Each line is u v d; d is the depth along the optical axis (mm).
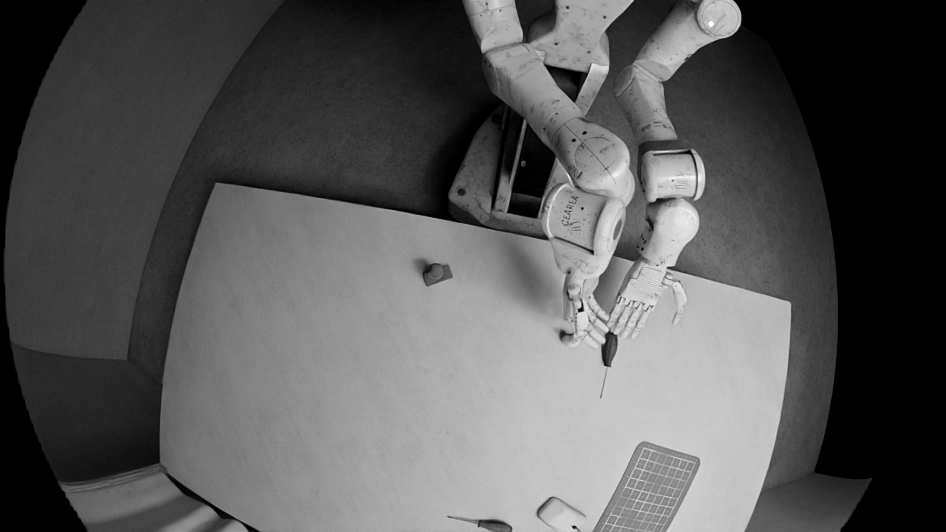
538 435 613
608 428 613
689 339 654
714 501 551
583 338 521
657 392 628
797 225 1534
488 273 691
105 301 1157
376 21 1867
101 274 1117
